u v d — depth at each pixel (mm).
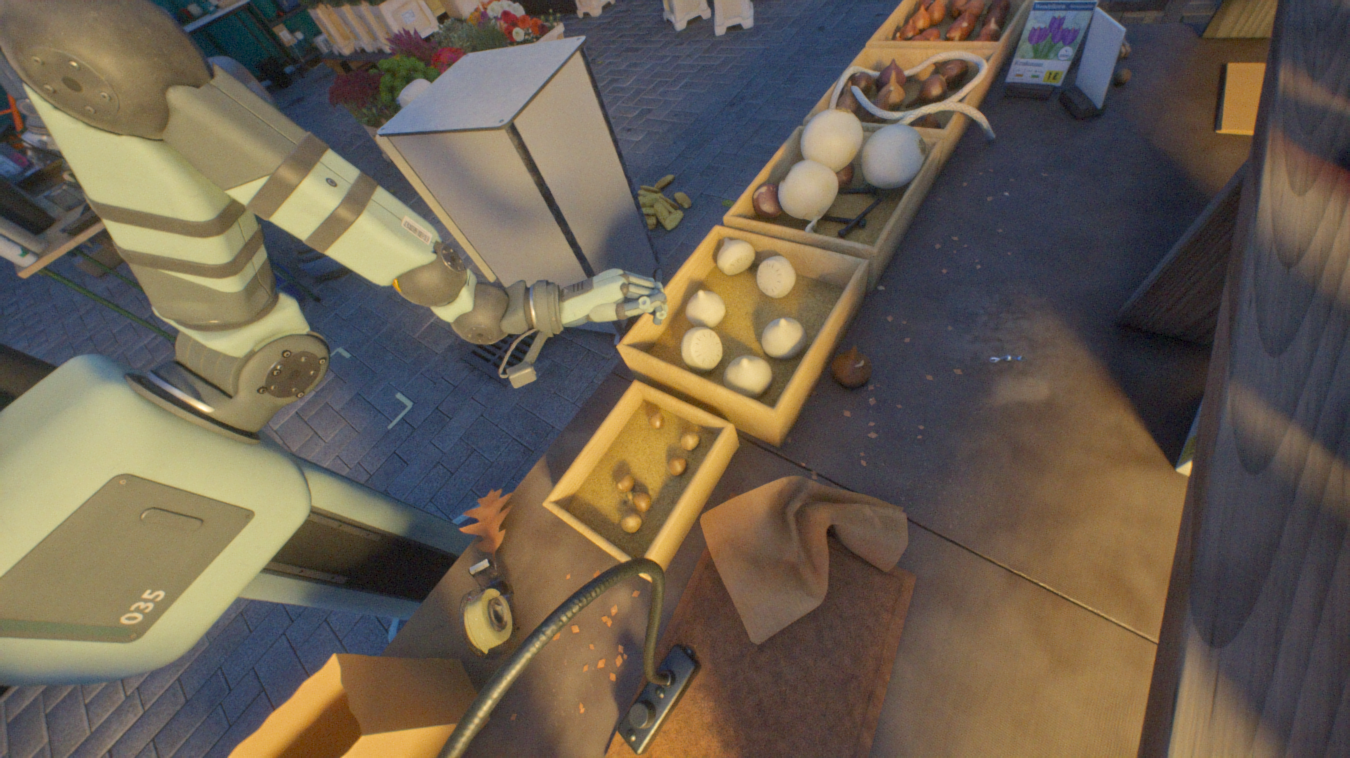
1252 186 323
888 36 930
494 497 596
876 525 413
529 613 508
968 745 365
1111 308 543
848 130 620
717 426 524
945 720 377
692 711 418
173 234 353
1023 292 584
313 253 2404
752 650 434
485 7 3231
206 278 386
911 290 628
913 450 506
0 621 366
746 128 2390
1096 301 552
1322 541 205
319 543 748
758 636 427
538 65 1157
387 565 871
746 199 705
